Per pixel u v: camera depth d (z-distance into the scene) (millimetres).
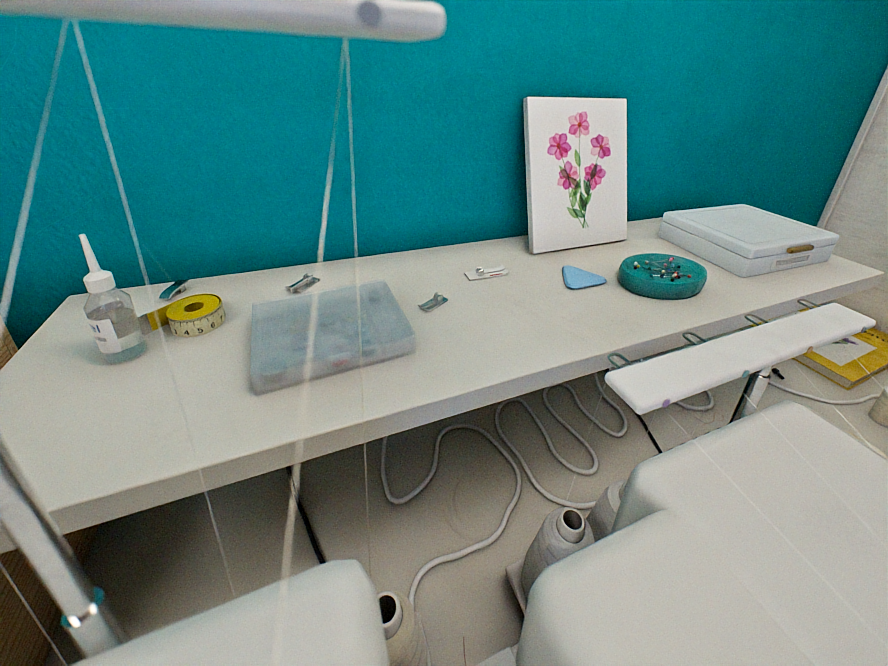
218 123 375
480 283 437
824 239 505
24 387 275
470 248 521
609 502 360
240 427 253
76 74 324
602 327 370
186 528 437
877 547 198
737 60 600
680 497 218
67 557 122
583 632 165
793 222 554
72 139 339
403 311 380
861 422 615
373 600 155
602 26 491
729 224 535
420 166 470
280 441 245
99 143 347
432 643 358
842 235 856
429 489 489
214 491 475
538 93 493
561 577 183
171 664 129
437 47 425
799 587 181
